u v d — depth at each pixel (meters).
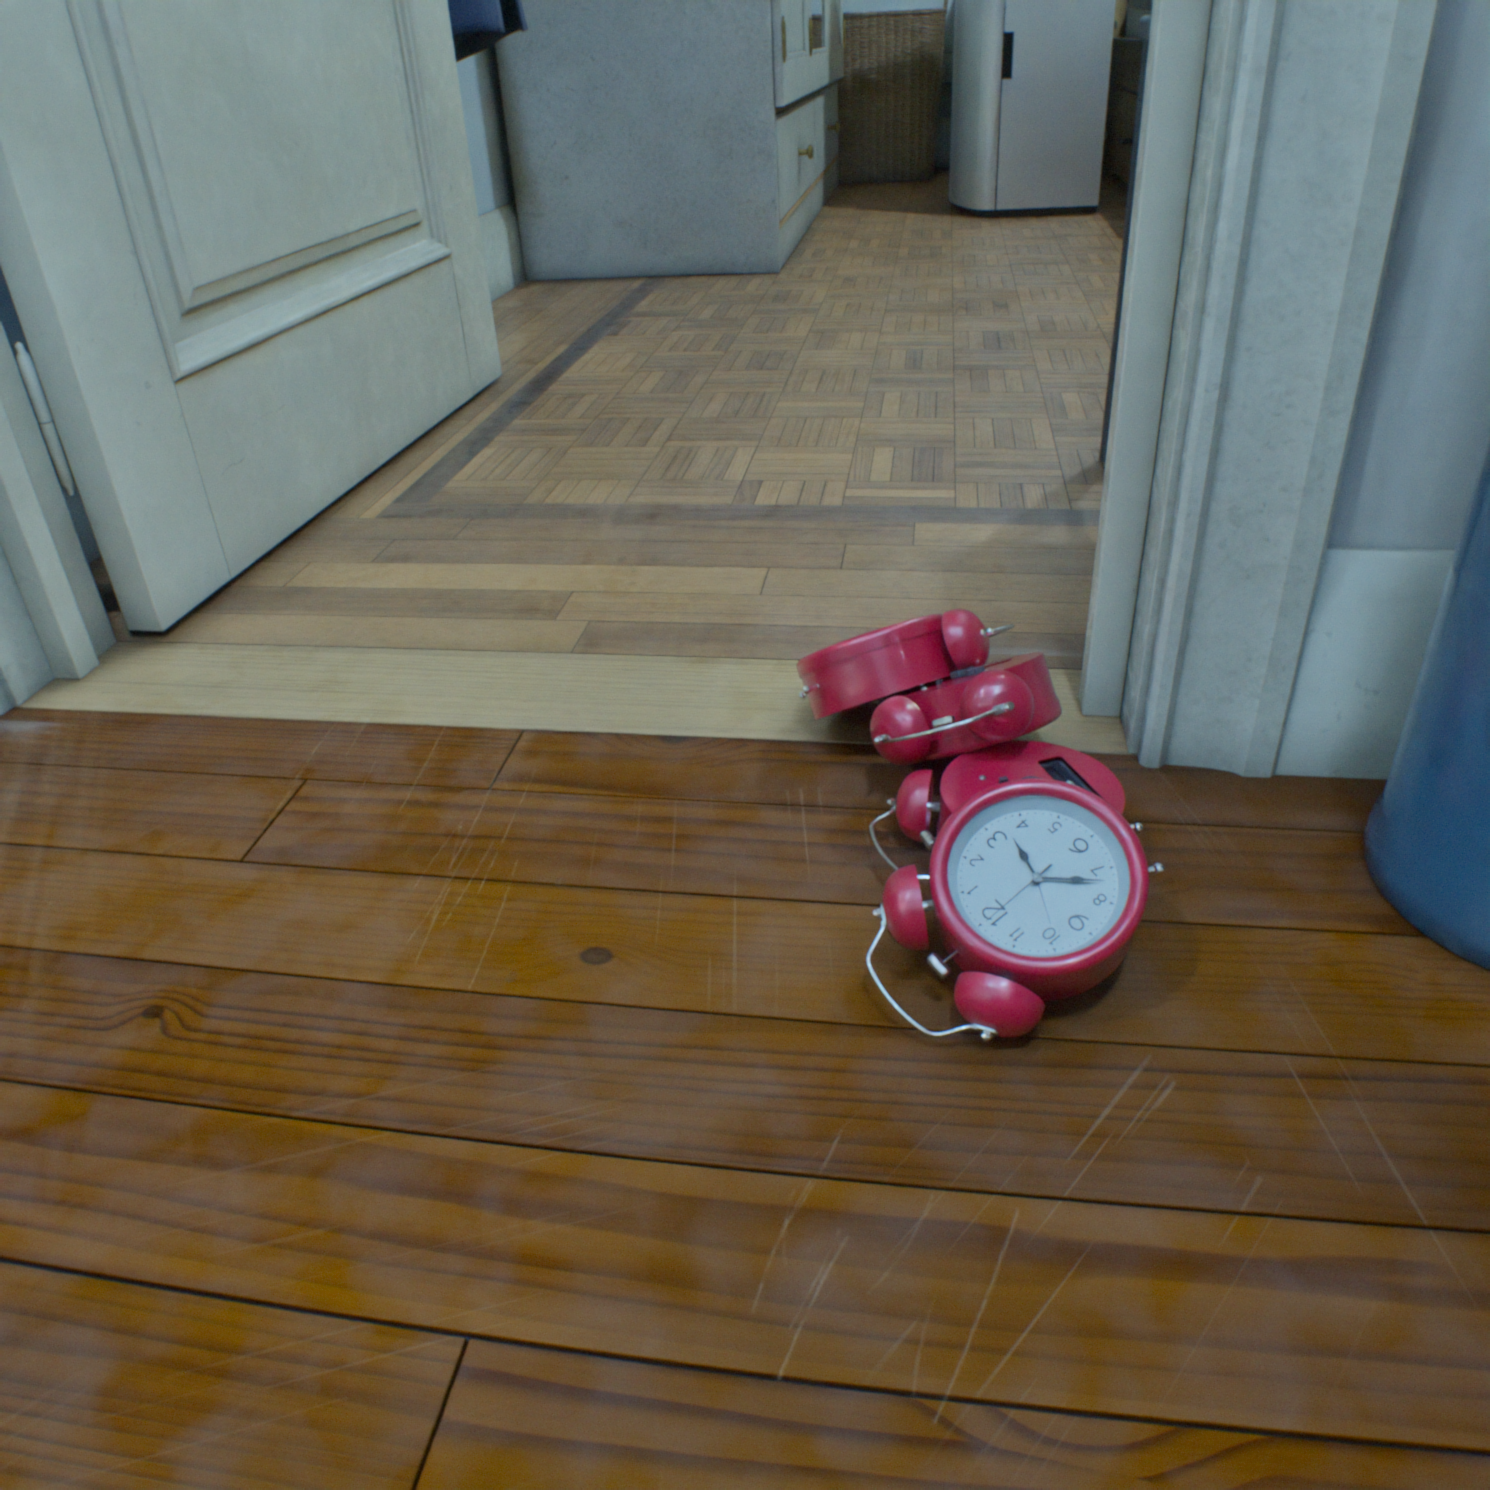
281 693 0.934
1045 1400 0.427
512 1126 0.552
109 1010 0.630
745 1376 0.443
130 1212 0.516
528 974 0.642
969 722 0.680
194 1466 0.418
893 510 1.204
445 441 1.495
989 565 1.075
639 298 2.225
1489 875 0.584
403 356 1.436
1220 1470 0.401
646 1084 0.570
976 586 1.038
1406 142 0.557
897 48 3.413
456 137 1.531
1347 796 0.742
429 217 1.494
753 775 0.799
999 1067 0.568
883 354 1.758
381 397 1.389
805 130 2.693
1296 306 0.614
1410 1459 0.399
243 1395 0.442
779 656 0.943
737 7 2.119
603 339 1.940
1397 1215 0.483
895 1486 0.404
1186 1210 0.495
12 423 0.898
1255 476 0.669
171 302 1.022
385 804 0.791
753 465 1.346
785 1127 0.544
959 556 1.096
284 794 0.807
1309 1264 0.467
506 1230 0.502
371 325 1.353
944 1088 0.559
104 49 0.914
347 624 1.039
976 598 1.017
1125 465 0.738
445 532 1.218
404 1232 0.503
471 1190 0.521
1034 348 1.753
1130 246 0.684
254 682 0.953
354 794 0.803
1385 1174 0.501
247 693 0.937
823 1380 0.439
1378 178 0.568
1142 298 0.682
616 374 1.736
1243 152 0.577
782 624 0.992
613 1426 0.427
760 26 2.131
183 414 1.035
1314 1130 0.523
